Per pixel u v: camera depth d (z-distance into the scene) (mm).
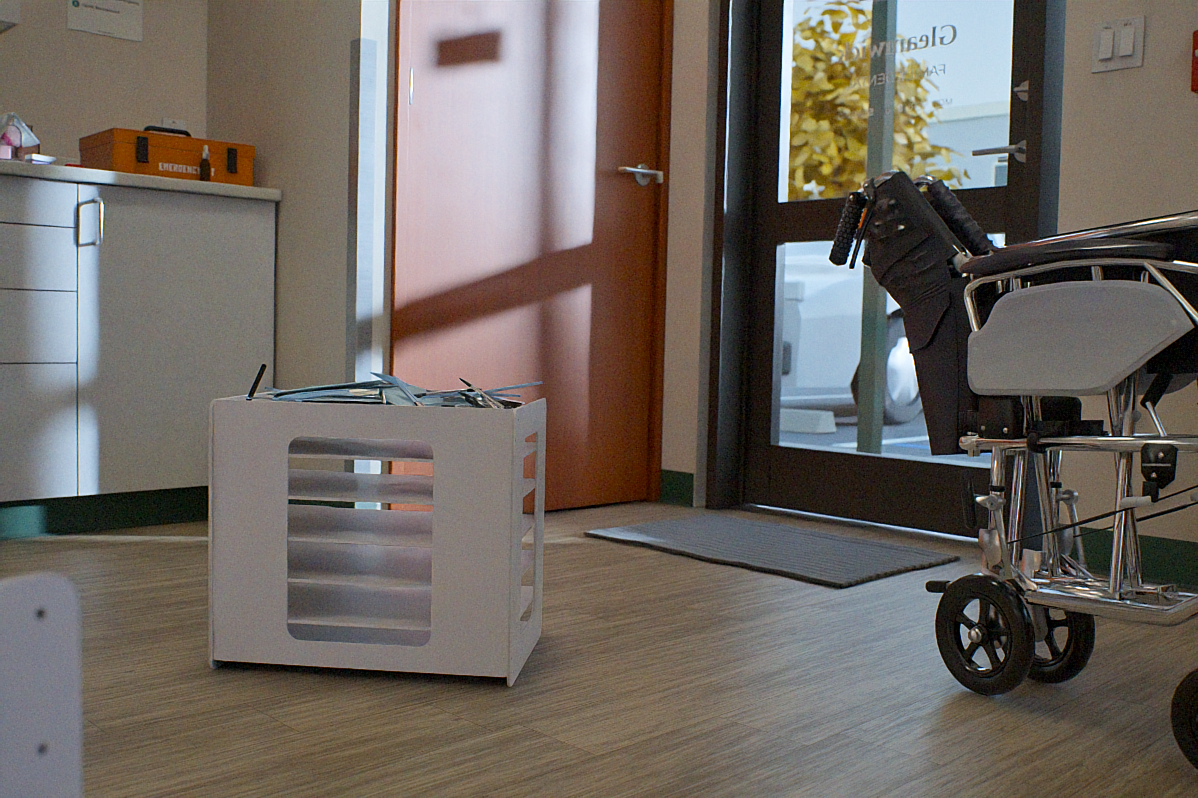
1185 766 1416
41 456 2672
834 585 2409
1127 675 1808
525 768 1373
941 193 1885
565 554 2701
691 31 3455
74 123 3100
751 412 3485
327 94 2879
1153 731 1545
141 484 2845
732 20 3354
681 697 1658
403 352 2886
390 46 2825
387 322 2869
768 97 3411
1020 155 2850
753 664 1833
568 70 3241
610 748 1447
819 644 1961
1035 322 1591
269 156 3096
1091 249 1508
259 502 1701
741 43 3388
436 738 1466
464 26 2979
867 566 2611
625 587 2367
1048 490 1687
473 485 1667
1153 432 2523
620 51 3379
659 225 3522
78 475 2735
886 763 1414
